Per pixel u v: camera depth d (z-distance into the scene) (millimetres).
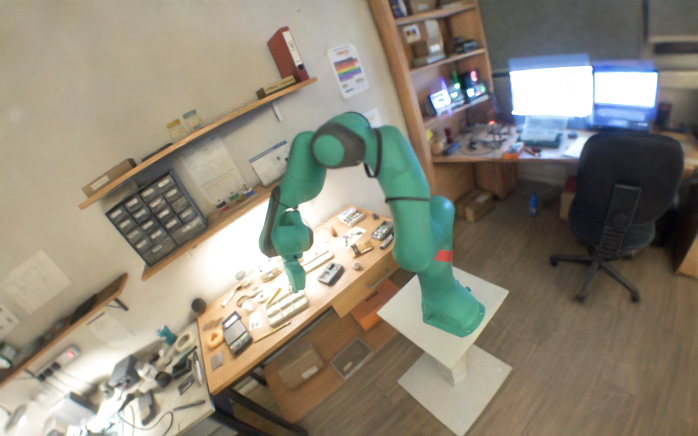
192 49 898
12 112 556
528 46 1589
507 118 1936
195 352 965
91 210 832
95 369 937
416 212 574
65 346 835
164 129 934
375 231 1220
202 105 997
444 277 691
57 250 770
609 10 1021
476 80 1676
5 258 634
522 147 1400
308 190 654
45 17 527
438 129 1883
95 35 662
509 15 1546
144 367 891
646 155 630
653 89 892
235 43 989
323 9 1157
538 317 1257
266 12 1014
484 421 961
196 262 1162
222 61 985
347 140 495
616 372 837
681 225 1091
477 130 1917
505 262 1671
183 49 877
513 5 1475
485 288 811
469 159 1581
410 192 561
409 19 1309
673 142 561
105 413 800
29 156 635
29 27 503
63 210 761
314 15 1143
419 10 1324
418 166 562
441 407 1084
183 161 1016
